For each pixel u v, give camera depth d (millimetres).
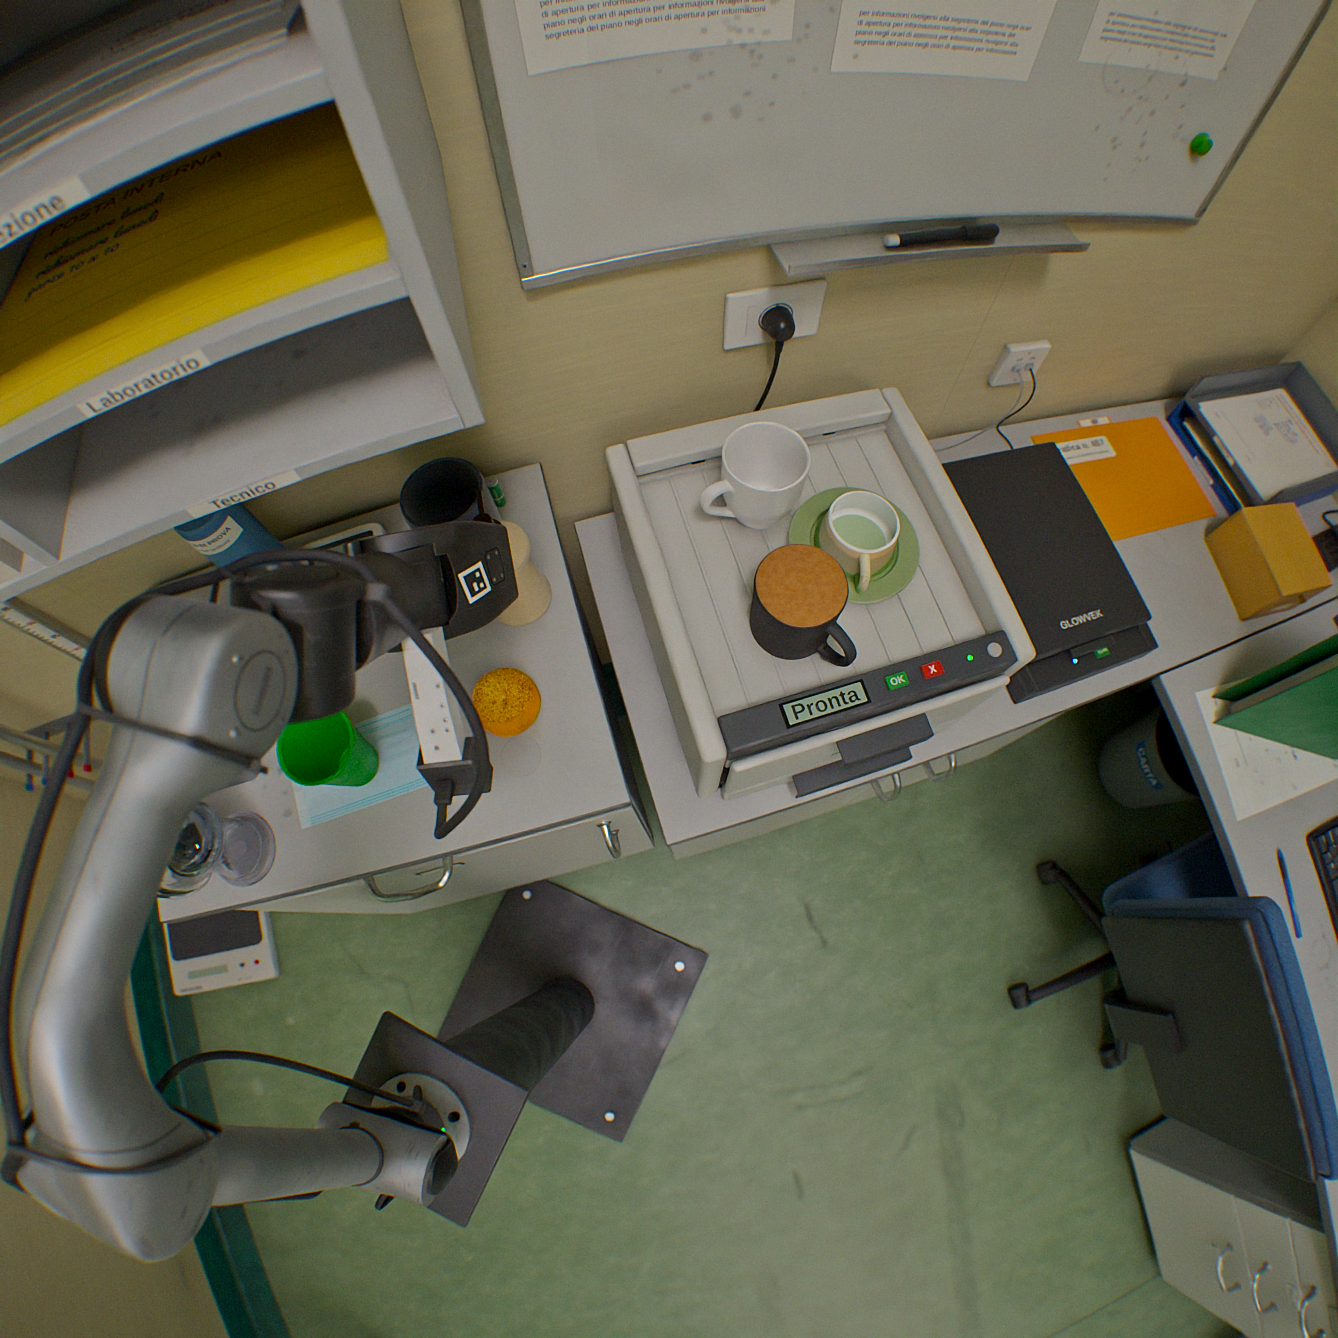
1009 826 1584
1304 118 539
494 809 693
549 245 557
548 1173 1287
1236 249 772
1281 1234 752
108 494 322
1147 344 971
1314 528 1052
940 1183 1288
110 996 187
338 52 157
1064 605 903
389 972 1430
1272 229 736
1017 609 898
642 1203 1270
